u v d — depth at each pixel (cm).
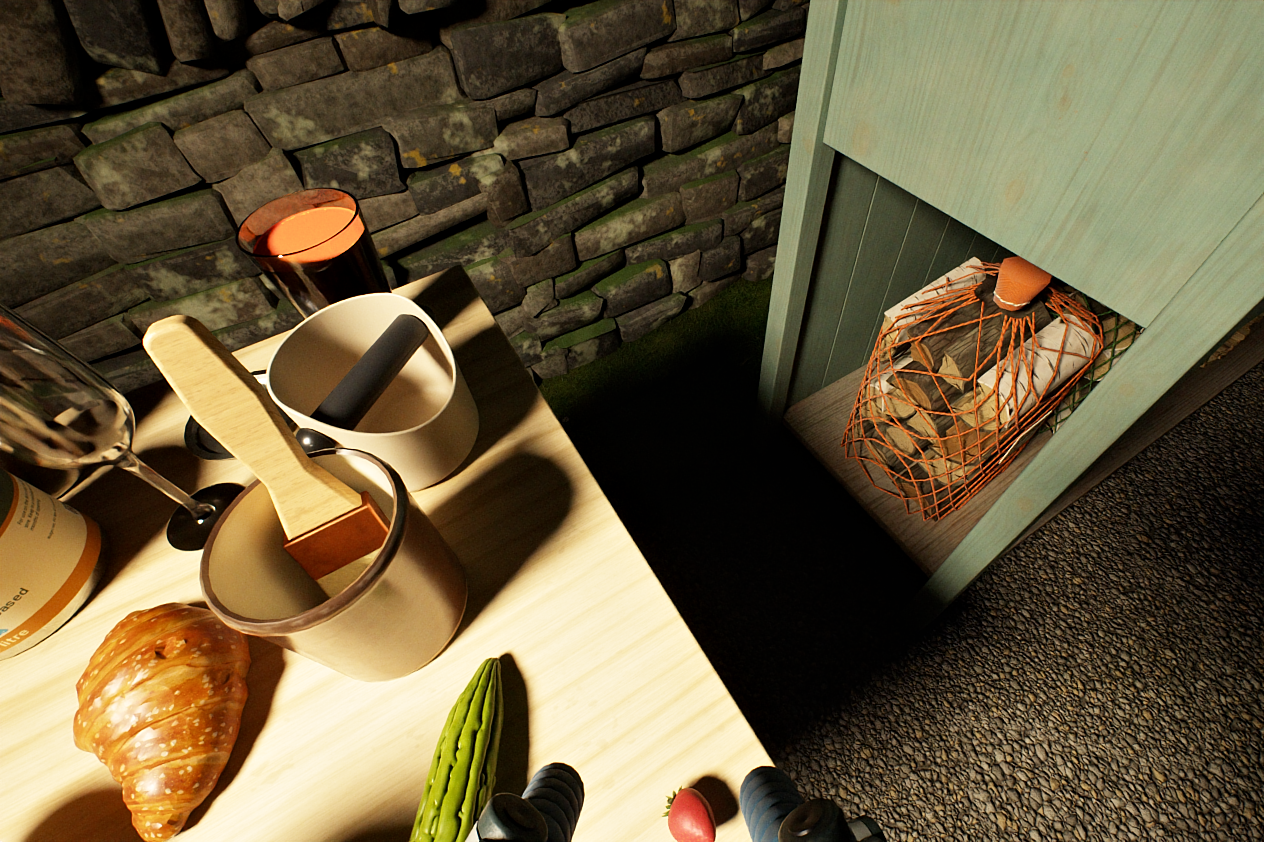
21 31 72.0
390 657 32.4
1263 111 38.4
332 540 32.9
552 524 41.4
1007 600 109.6
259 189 98.2
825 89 69.2
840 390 128.8
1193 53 40.2
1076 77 46.9
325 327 42.0
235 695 33.4
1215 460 125.4
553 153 121.0
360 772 32.3
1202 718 95.5
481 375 51.2
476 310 56.8
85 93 81.1
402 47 98.3
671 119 127.9
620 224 137.0
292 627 26.0
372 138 101.3
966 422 91.1
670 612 36.9
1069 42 46.3
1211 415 132.8
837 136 72.2
